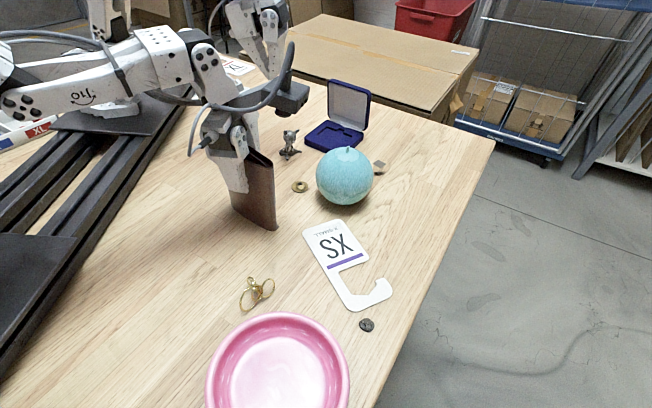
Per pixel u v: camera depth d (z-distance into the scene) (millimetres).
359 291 395
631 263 1567
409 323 369
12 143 557
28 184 440
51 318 359
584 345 1286
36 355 333
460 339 1282
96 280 393
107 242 432
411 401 1126
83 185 442
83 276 396
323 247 435
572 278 1496
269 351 334
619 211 1807
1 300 320
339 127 619
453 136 633
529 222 1728
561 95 2120
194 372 326
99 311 366
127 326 355
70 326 354
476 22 1751
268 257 424
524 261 1552
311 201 498
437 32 2036
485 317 1349
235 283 396
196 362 332
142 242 434
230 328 358
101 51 287
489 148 609
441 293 1419
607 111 2296
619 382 1202
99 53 285
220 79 309
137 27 3524
